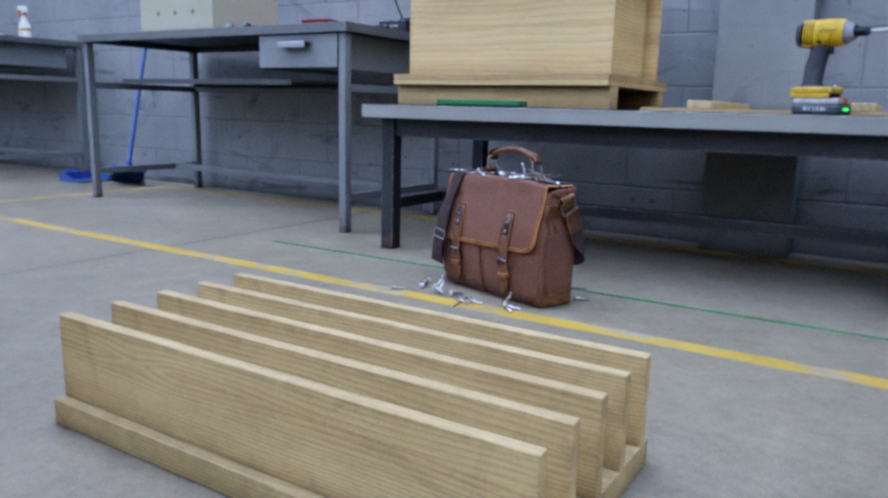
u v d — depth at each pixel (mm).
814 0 2405
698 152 2818
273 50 2921
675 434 1140
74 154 4743
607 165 3019
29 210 3228
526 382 887
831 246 2621
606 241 2827
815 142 1818
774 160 2542
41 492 925
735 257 2575
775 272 2344
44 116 5145
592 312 1821
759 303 1951
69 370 1114
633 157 2956
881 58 2457
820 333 1694
